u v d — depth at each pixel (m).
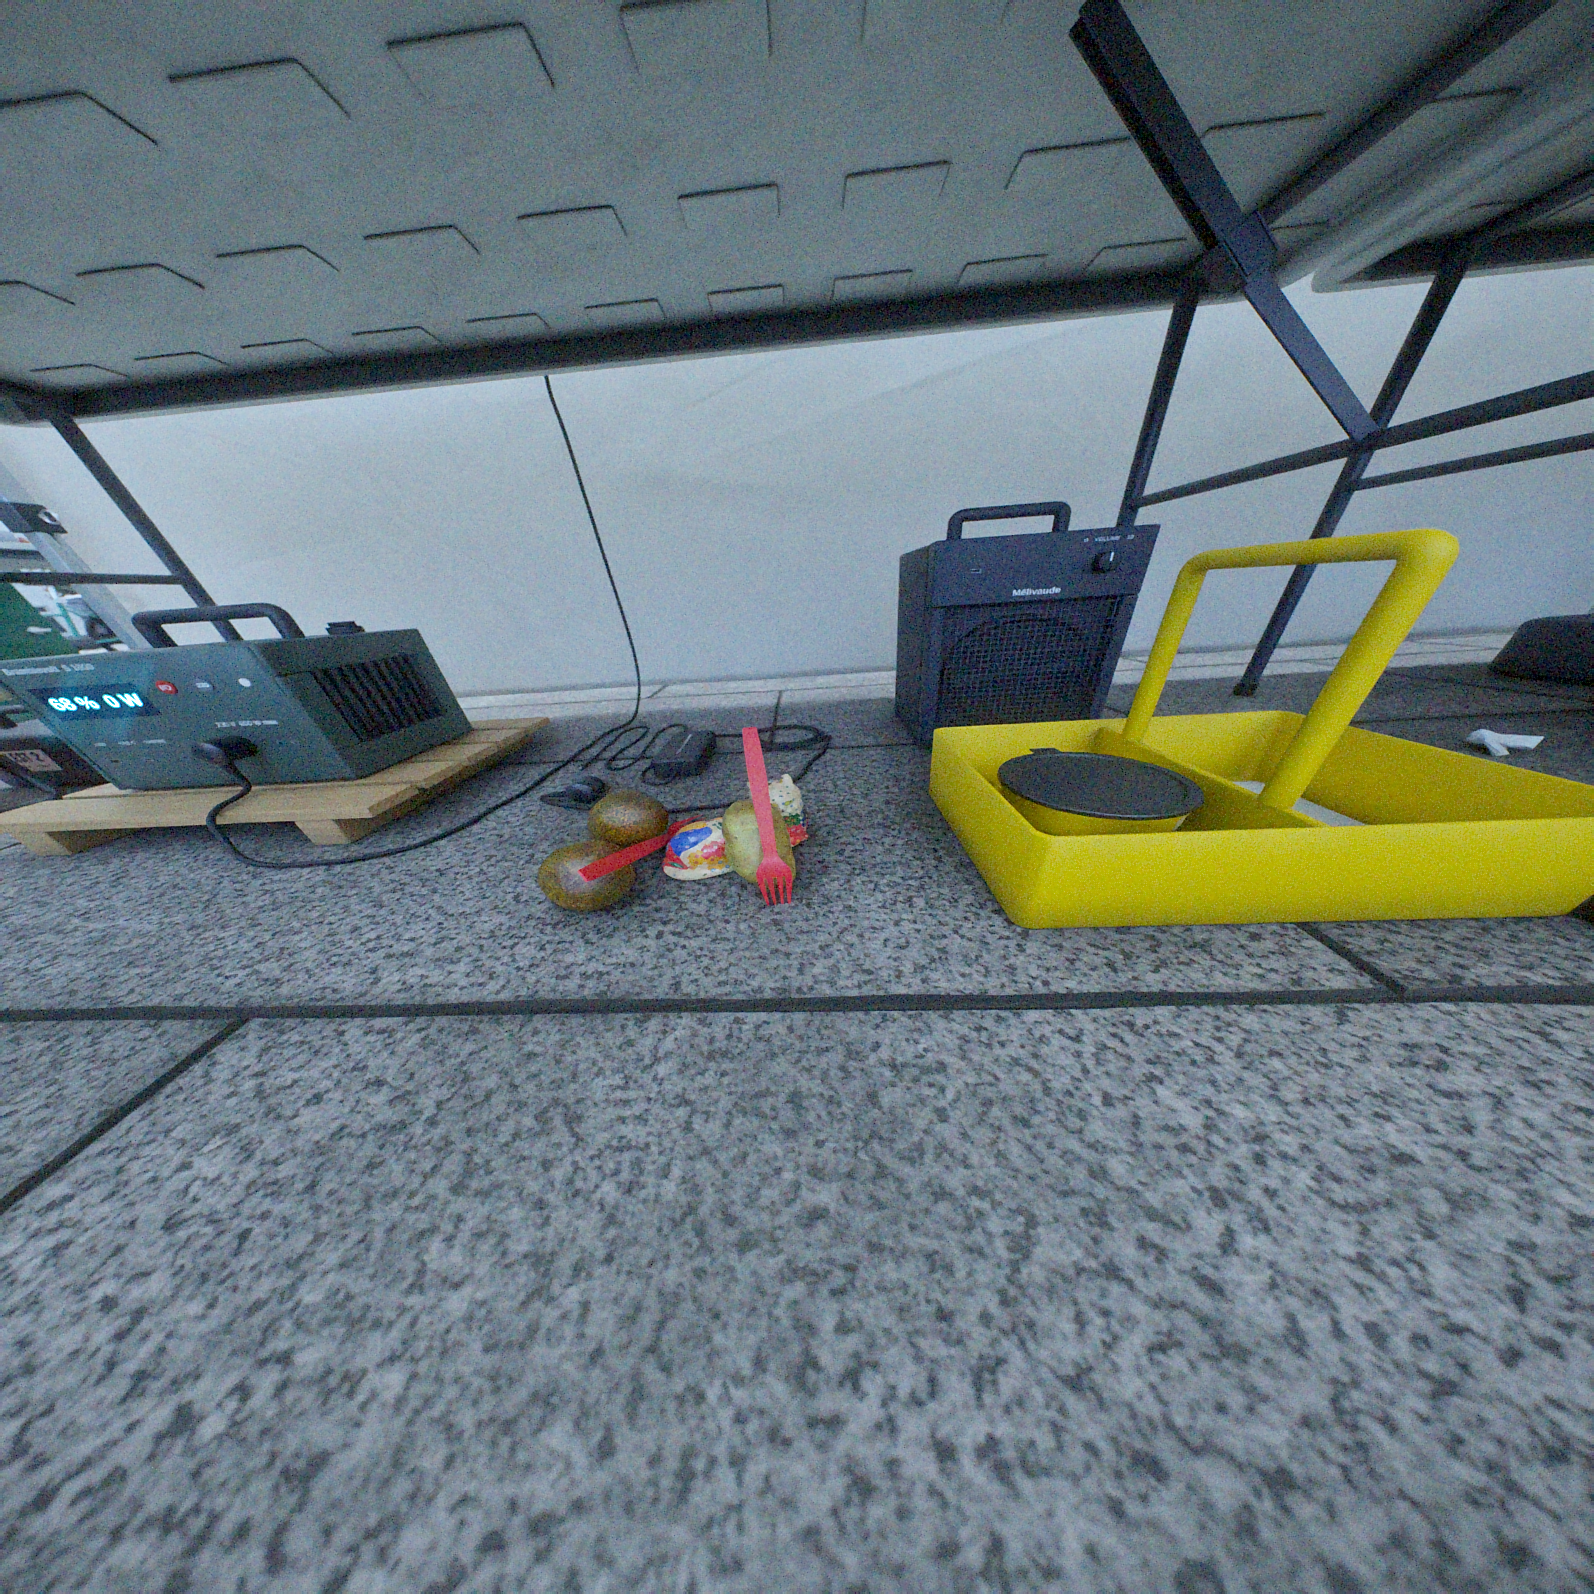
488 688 1.051
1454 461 0.548
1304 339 0.360
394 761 0.620
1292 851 0.273
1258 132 0.382
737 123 0.347
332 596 0.958
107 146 0.329
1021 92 0.340
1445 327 0.693
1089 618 0.568
